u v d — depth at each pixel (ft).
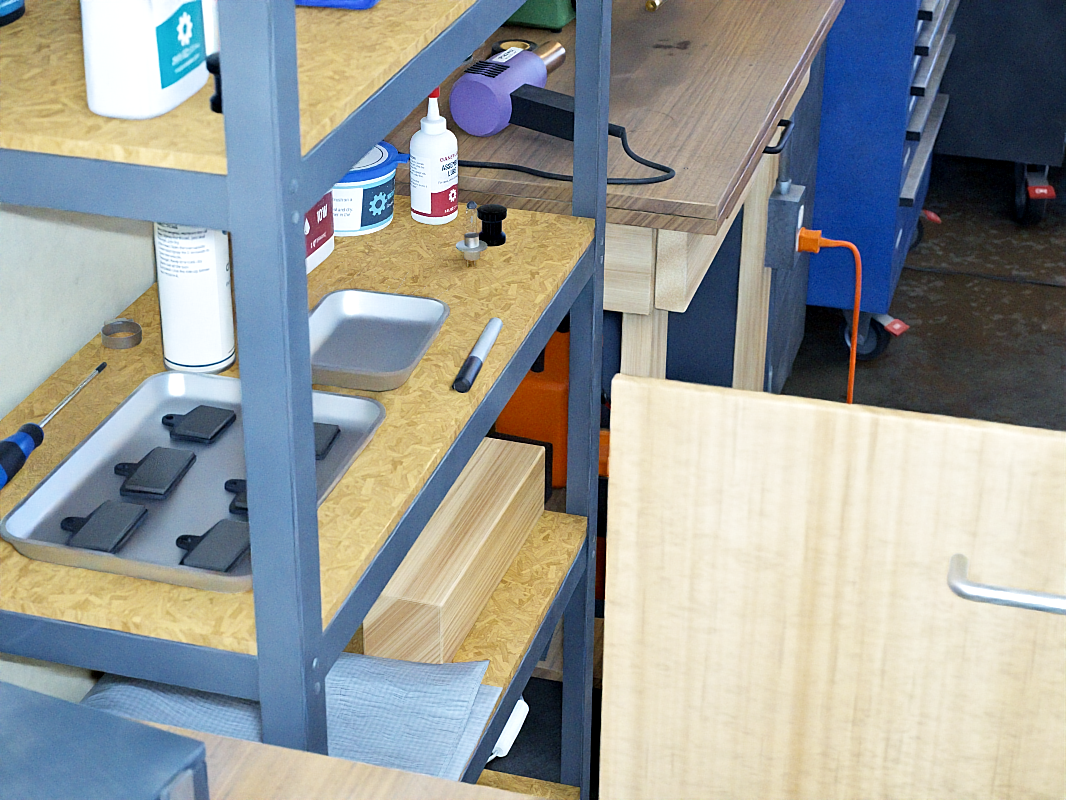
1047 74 14.426
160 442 5.827
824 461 4.430
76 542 5.277
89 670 6.908
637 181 7.644
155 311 6.623
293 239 4.464
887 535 4.470
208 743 4.702
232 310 6.636
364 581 5.305
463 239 7.180
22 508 5.357
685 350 11.505
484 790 4.561
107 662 5.107
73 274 6.405
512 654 7.100
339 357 6.325
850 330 12.972
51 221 6.221
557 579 7.532
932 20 12.411
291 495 4.706
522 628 7.244
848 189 12.362
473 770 6.672
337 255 7.043
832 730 4.736
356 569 5.253
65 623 5.092
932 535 4.440
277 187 4.357
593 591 8.070
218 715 6.700
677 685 4.795
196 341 6.149
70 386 6.145
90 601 5.104
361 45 5.083
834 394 12.615
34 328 6.211
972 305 13.805
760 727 4.786
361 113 4.798
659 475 4.555
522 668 7.136
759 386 11.024
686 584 4.664
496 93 7.955
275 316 4.500
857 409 4.369
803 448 4.429
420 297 6.522
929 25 12.319
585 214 7.377
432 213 7.264
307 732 5.011
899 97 12.021
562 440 10.459
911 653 4.587
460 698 6.735
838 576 4.549
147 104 4.557
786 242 10.474
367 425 5.904
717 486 4.528
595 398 7.619
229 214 4.430
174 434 5.829
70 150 4.479
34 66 4.910
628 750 4.918
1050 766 4.623
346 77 4.863
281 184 4.354
